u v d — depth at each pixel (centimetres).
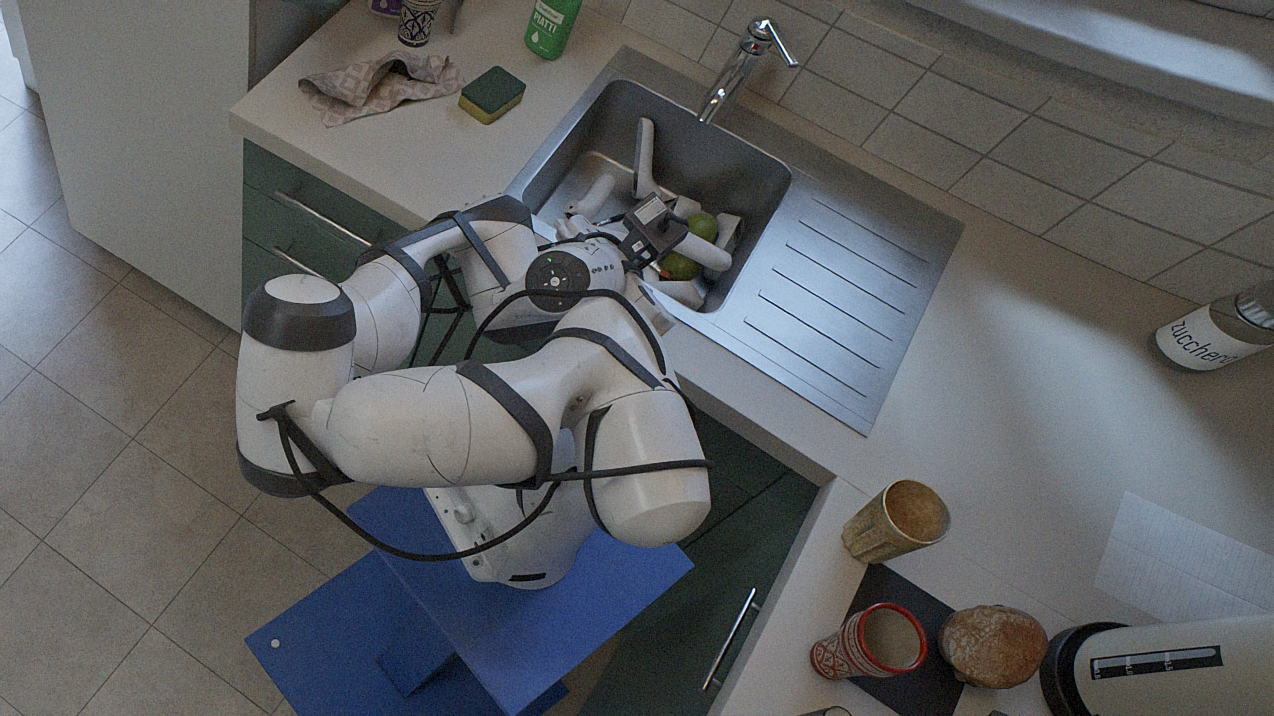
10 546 199.9
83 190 202.3
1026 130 113.2
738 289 117.8
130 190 188.8
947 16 108.4
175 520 202.0
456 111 131.1
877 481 106.4
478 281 102.2
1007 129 114.4
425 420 71.9
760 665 97.5
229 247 181.7
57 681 188.0
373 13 140.1
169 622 192.8
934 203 124.6
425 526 112.3
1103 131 108.5
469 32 138.4
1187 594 99.9
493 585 109.1
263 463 82.2
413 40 135.3
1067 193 115.7
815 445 108.5
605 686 165.7
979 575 101.2
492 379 73.5
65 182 204.7
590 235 101.6
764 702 95.8
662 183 144.4
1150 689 85.9
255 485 84.7
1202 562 101.5
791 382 111.9
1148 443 108.1
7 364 218.5
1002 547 102.6
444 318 143.5
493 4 141.2
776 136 129.4
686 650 133.2
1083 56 103.4
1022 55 108.2
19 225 235.6
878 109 123.0
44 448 209.4
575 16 128.2
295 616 191.8
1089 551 102.3
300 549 199.0
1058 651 95.1
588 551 110.7
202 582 196.3
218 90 144.0
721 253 127.5
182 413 212.6
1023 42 105.7
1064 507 104.7
